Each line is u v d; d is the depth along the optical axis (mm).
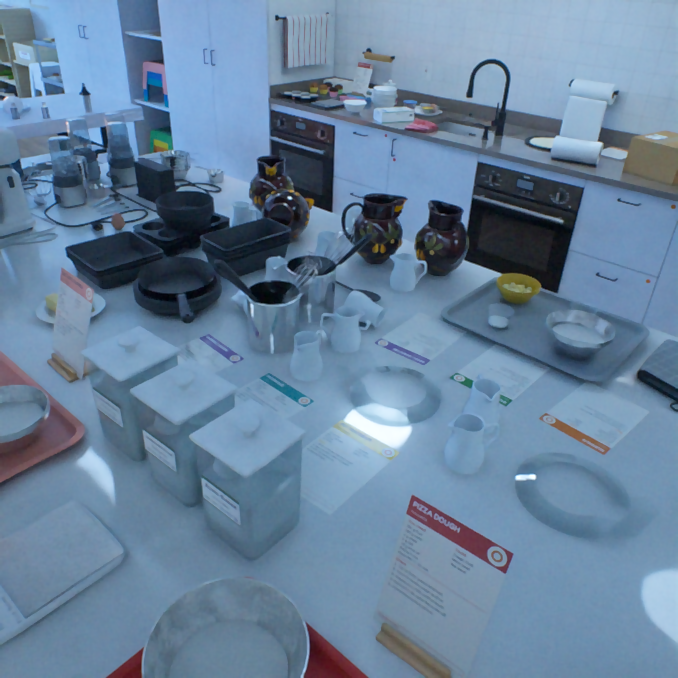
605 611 913
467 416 1153
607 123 3464
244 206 2040
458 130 3927
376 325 1590
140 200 2319
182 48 4662
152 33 5057
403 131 3599
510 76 3412
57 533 974
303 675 719
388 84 4079
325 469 1142
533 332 1585
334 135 4006
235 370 1402
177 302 1547
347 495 1089
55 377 1355
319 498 1080
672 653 860
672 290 2942
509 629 882
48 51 7015
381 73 4343
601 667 840
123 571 941
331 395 1336
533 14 3509
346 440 1212
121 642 845
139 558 962
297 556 976
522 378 1415
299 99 4196
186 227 1901
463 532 779
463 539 780
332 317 1469
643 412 1324
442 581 805
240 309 1642
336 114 3890
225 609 832
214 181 2523
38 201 2226
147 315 1597
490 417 1227
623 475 1158
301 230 2010
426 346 1517
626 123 3398
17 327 1524
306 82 4427
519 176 3238
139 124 5545
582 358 1476
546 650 857
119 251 1871
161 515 1036
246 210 2050
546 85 3610
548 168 3099
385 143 3750
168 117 5736
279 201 1943
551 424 1278
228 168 4836
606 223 3033
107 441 1186
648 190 2822
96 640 846
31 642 840
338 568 960
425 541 814
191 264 1710
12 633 836
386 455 1180
